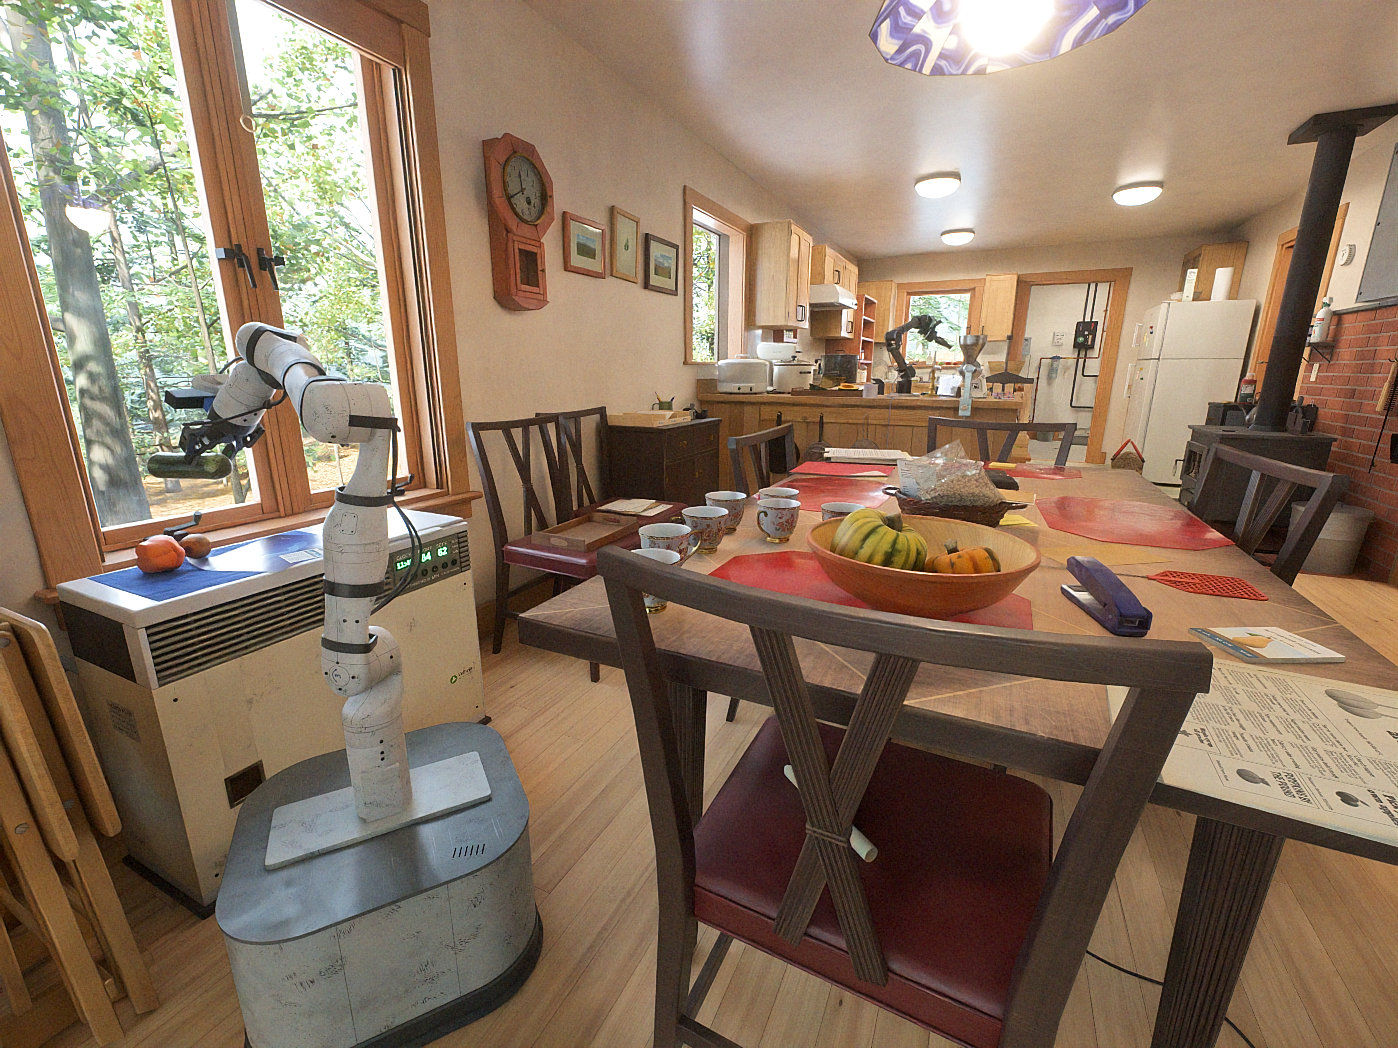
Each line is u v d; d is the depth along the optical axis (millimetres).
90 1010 948
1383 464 3273
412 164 1972
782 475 3937
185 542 1318
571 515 2544
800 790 584
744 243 4434
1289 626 789
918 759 980
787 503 1194
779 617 517
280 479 1809
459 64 2083
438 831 1042
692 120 3410
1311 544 1117
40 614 1294
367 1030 934
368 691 1052
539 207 2391
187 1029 1010
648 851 1384
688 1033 777
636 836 1428
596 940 1168
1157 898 1263
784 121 3421
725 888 750
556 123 2542
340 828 1035
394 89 1921
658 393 3560
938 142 3734
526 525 2332
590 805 1529
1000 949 661
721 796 903
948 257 7292
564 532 2311
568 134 2616
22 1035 946
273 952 851
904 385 3772
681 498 3128
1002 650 441
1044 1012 552
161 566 1227
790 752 573
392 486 952
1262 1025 1019
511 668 2226
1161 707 420
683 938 761
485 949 1008
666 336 3571
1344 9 2348
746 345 4661
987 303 6937
